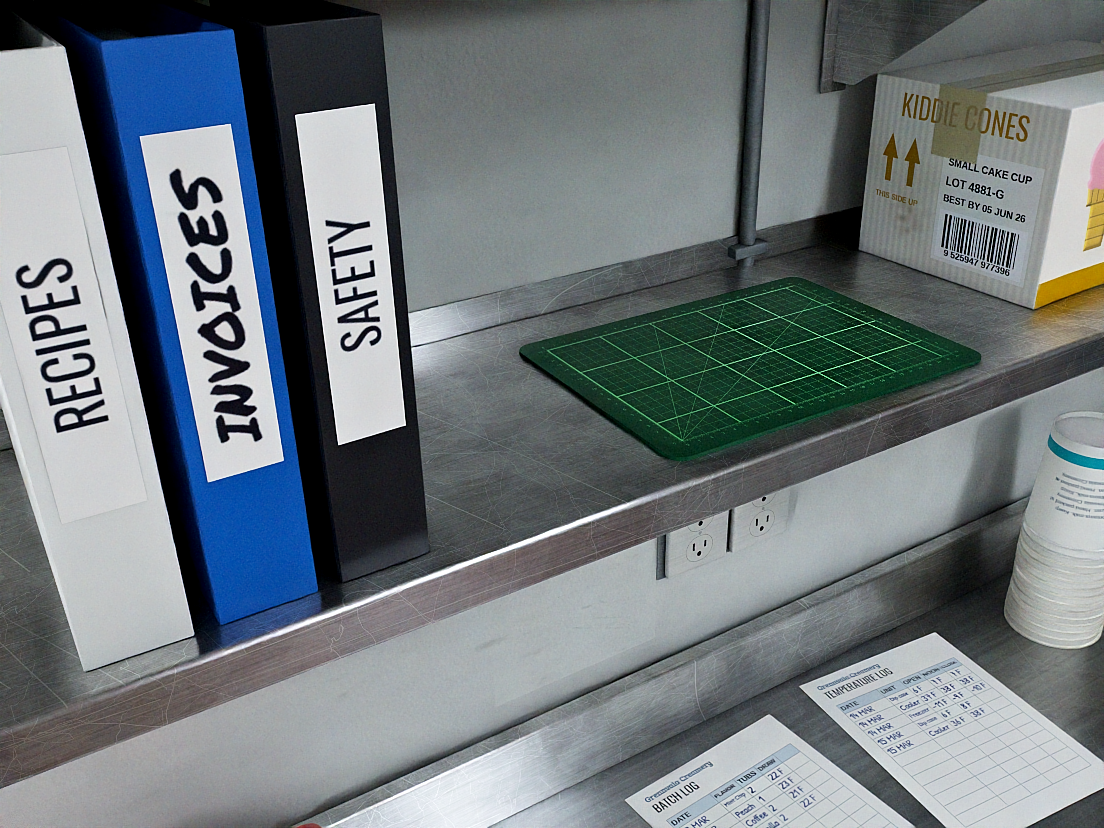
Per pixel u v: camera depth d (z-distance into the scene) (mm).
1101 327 899
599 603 1143
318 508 606
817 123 1044
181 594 556
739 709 1282
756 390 804
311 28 481
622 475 705
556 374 836
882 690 1303
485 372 849
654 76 925
